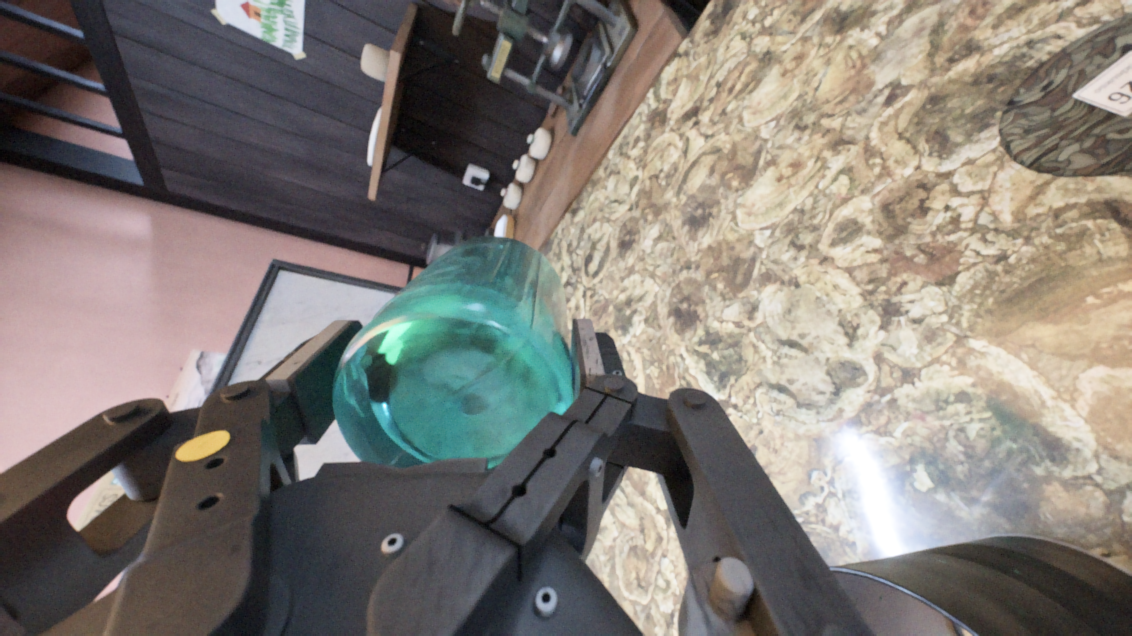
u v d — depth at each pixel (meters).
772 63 0.466
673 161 0.600
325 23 1.113
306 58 1.182
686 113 0.597
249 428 0.070
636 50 0.870
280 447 0.092
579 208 0.876
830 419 0.326
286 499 0.063
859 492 0.297
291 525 0.059
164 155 1.395
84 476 0.067
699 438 0.077
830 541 0.307
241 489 0.058
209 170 1.460
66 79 1.208
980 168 0.275
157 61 1.153
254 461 0.063
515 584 0.051
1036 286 0.240
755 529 0.059
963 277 0.271
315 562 0.054
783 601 0.050
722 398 0.426
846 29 0.390
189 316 1.404
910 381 0.284
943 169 0.294
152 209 1.529
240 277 1.561
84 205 1.421
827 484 0.318
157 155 1.393
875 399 0.301
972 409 0.253
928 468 0.266
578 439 0.069
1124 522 0.196
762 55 0.483
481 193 1.666
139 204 1.515
